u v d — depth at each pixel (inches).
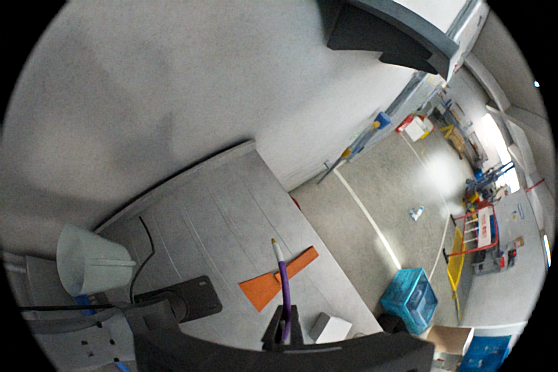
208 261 10.45
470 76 81.01
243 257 11.15
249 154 14.65
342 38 7.05
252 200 13.01
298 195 51.70
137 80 4.27
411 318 29.00
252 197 13.10
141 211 10.56
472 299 40.11
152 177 10.15
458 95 128.00
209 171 13.23
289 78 10.40
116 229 9.30
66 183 3.85
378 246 50.16
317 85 12.89
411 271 40.98
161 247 9.94
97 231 7.70
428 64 7.80
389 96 27.48
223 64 6.66
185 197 11.93
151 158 8.75
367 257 47.74
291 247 12.07
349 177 59.16
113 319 2.58
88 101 2.87
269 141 17.38
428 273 49.58
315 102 15.44
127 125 5.64
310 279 11.32
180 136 9.18
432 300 32.51
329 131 25.81
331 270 11.92
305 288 11.01
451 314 40.65
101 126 4.33
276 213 12.98
